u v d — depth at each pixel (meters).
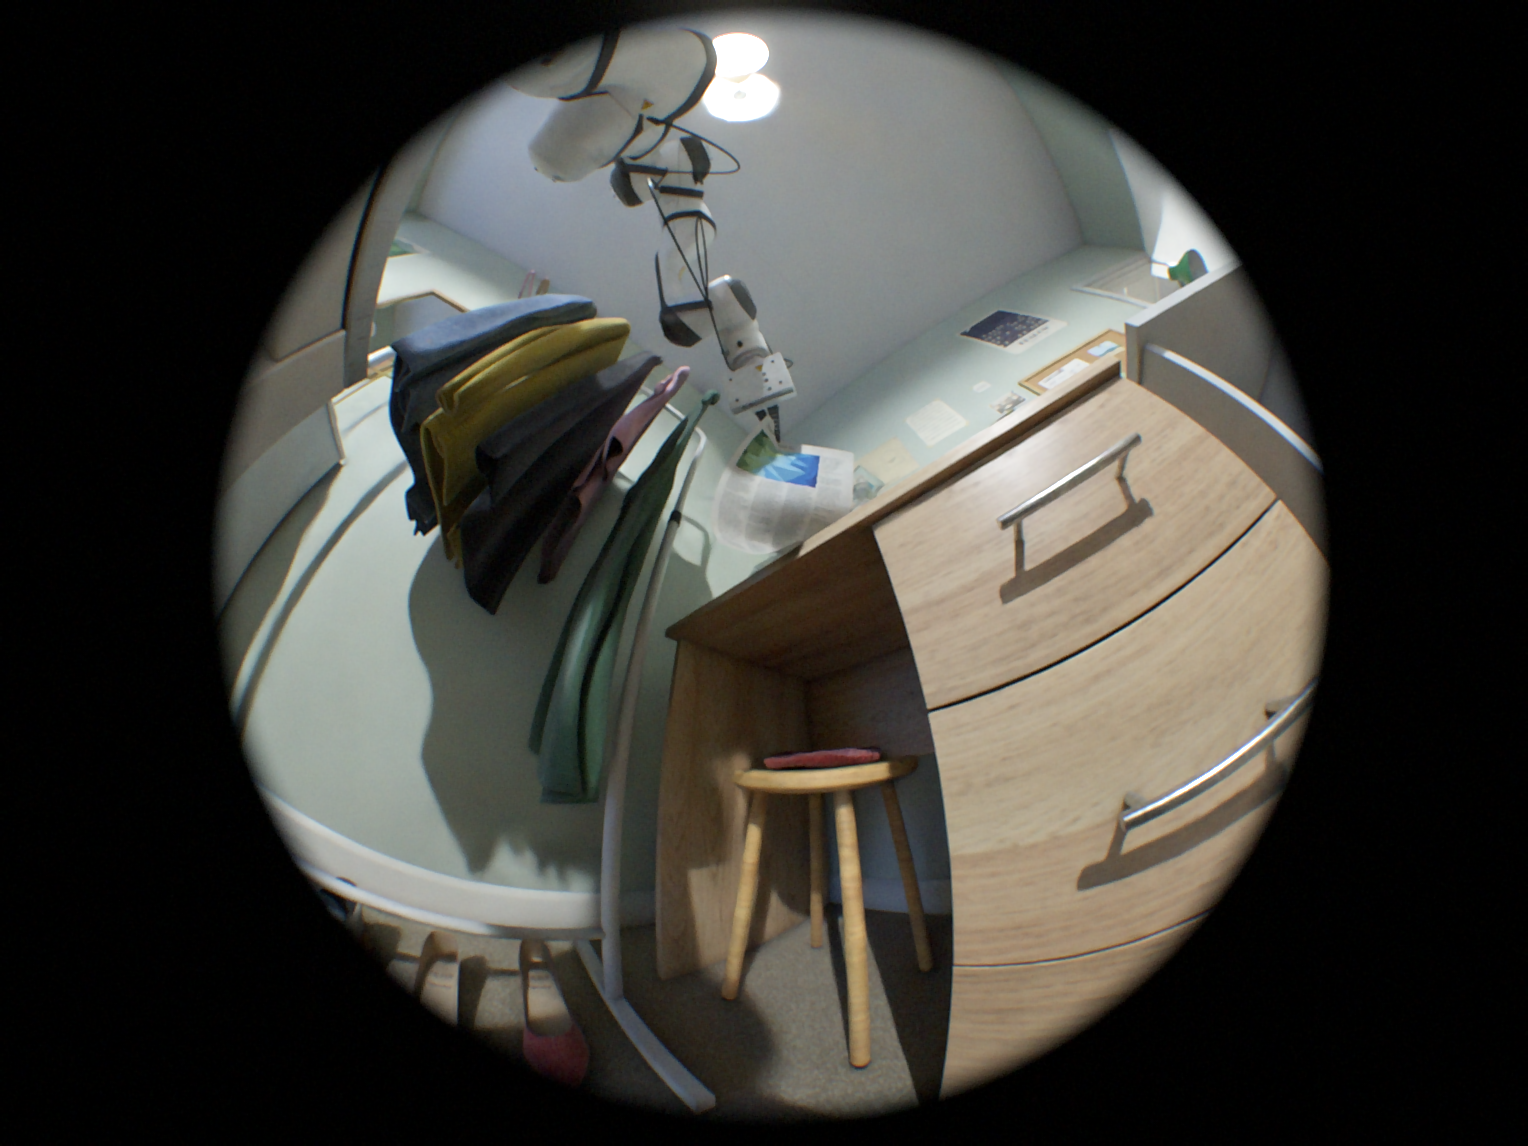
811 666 0.741
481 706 0.346
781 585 0.432
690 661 0.574
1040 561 0.168
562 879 0.259
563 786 0.132
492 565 0.353
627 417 0.325
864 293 1.246
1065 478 0.140
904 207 0.728
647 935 0.244
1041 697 0.130
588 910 0.238
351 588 0.173
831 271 1.148
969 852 0.105
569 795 0.134
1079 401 0.164
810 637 0.587
